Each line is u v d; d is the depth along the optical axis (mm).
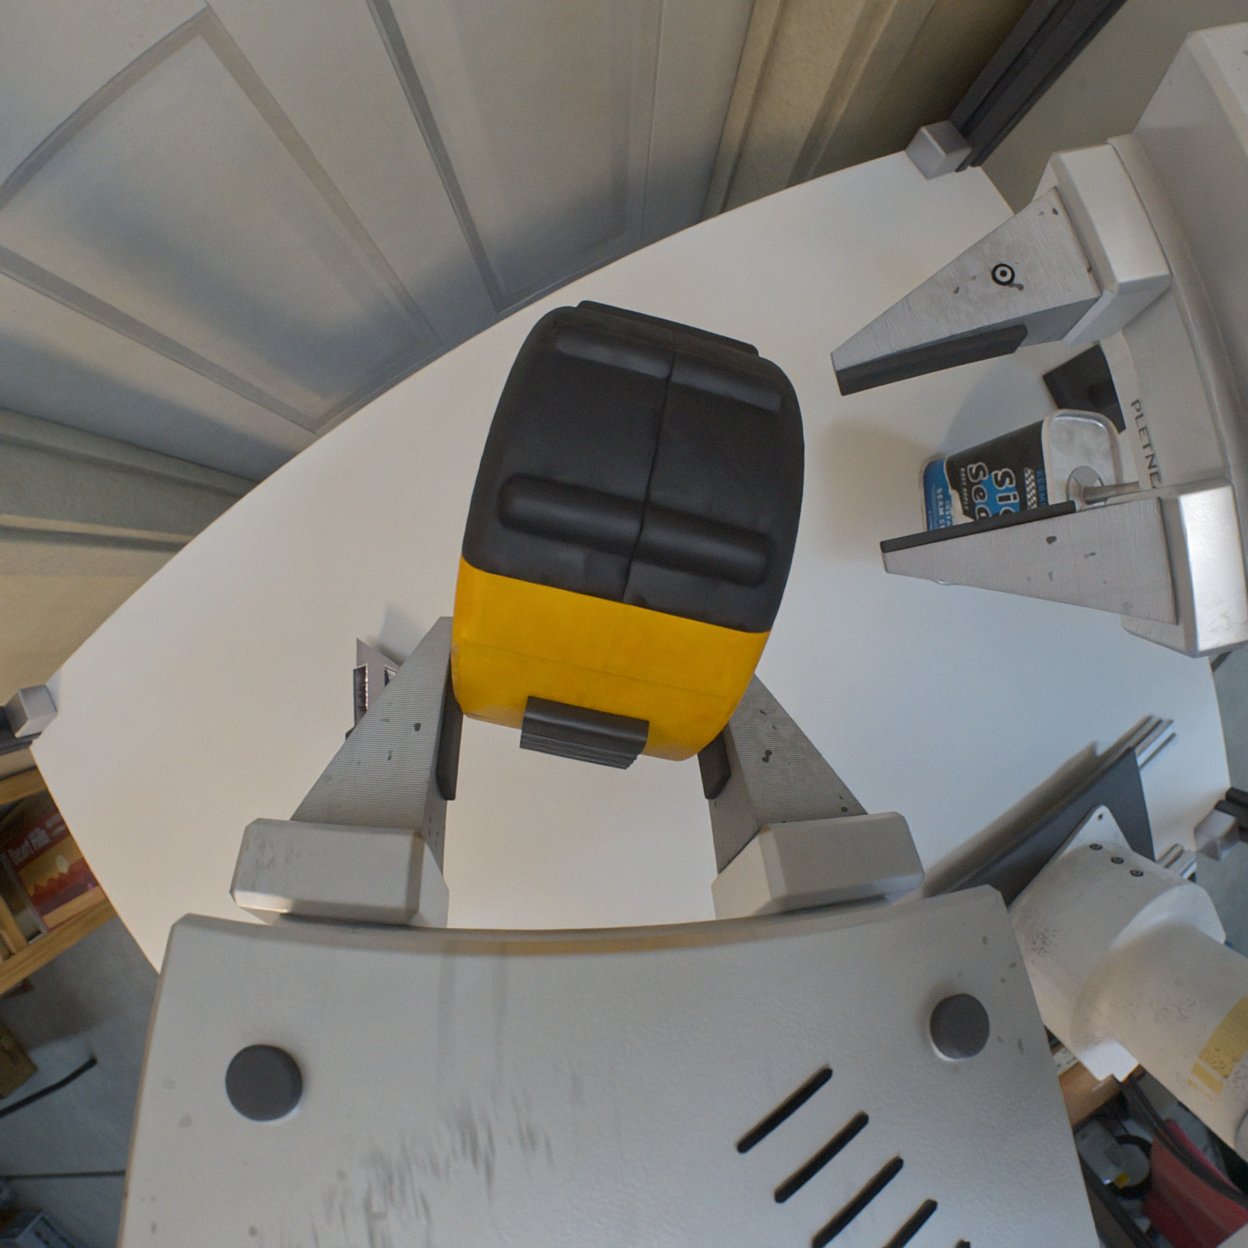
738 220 275
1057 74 171
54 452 377
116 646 295
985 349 70
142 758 300
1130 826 270
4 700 536
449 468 286
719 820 88
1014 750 294
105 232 265
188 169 268
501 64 328
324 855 59
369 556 290
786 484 64
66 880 898
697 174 603
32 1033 1109
